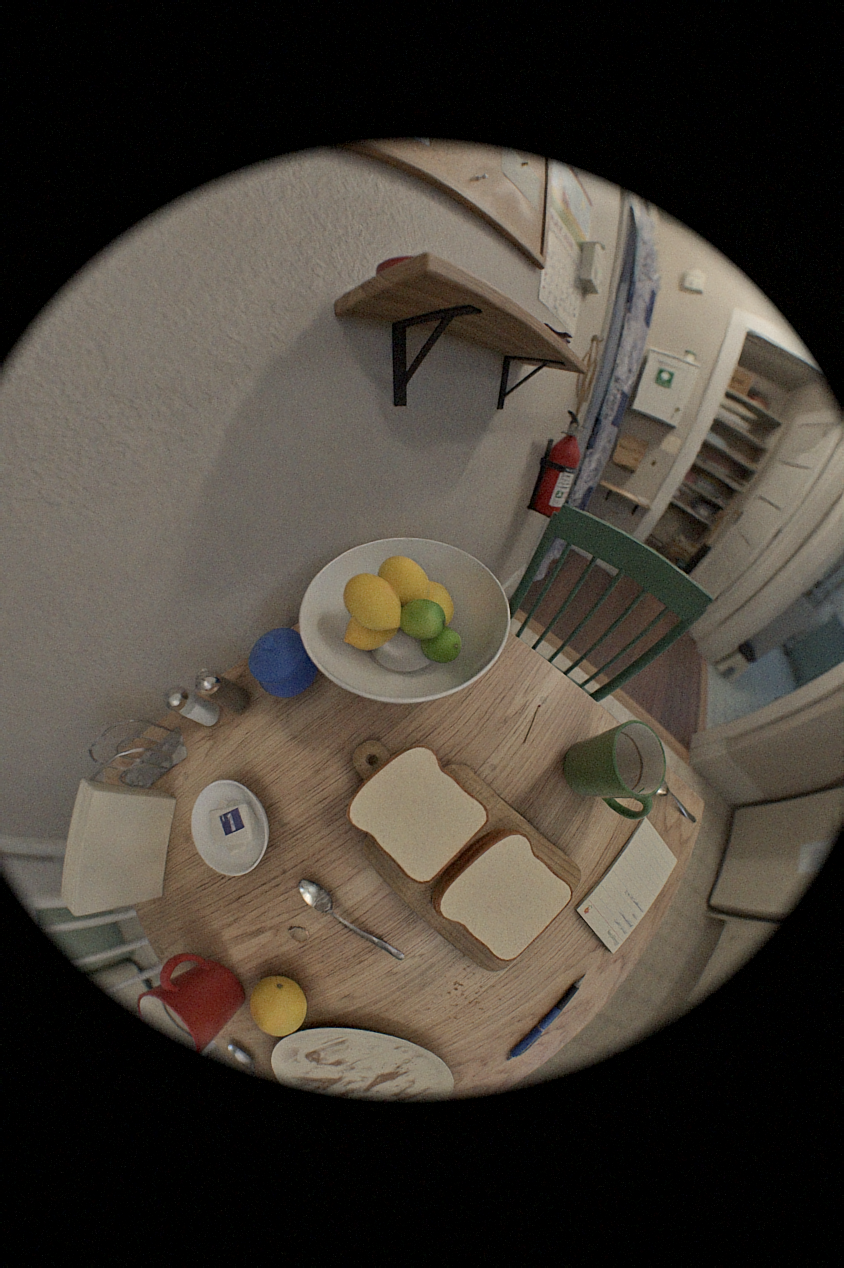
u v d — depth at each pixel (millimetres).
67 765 121
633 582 1557
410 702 191
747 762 367
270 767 228
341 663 270
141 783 176
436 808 177
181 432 122
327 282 92
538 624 1279
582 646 1177
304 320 115
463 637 311
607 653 1139
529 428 470
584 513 374
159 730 234
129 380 60
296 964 83
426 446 328
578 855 155
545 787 212
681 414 574
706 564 1251
